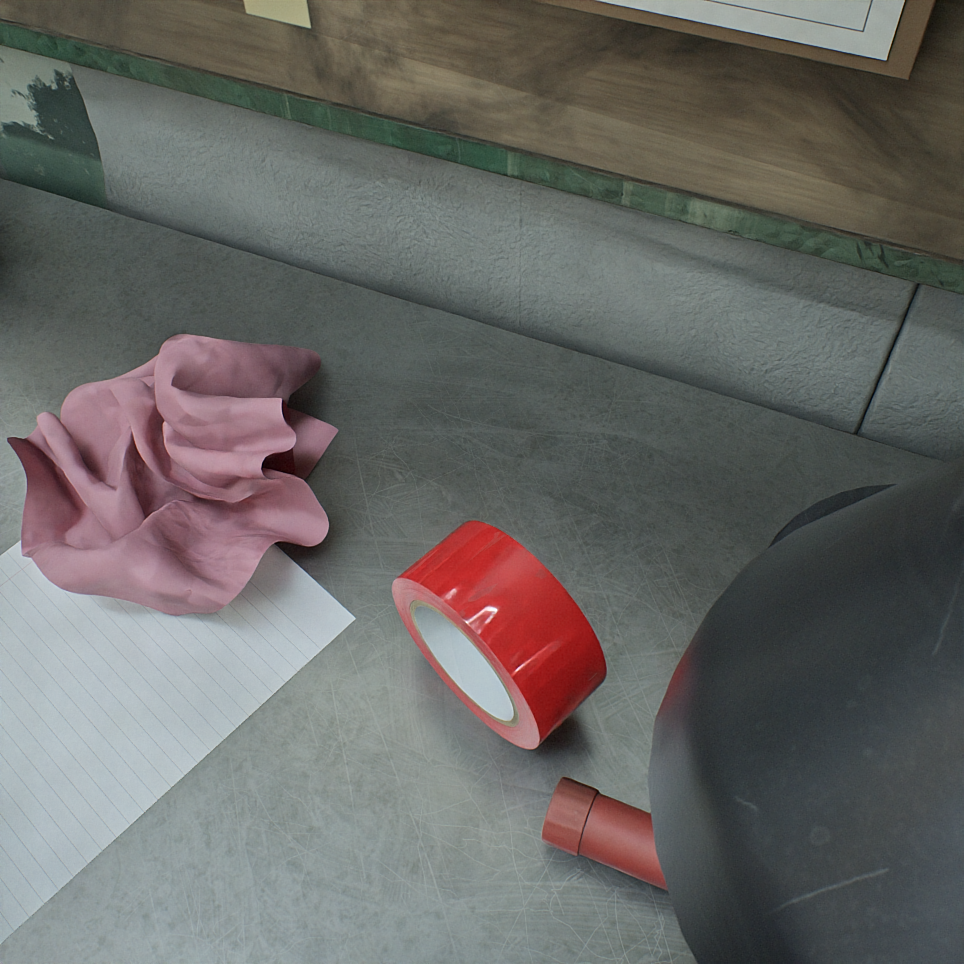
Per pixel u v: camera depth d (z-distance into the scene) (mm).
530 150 569
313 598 592
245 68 609
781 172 516
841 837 148
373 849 516
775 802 157
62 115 736
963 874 137
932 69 449
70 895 511
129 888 511
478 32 527
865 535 175
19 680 574
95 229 767
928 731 145
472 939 491
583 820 490
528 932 491
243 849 519
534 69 530
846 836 148
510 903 499
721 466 628
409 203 661
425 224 669
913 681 149
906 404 617
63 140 757
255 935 496
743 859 157
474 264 678
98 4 619
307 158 669
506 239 650
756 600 186
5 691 570
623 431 645
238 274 735
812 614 170
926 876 140
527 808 523
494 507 620
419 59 554
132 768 544
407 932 494
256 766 541
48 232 767
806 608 172
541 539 606
